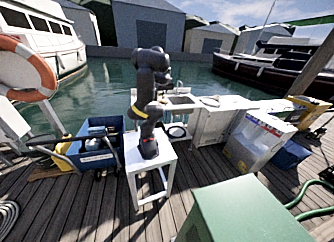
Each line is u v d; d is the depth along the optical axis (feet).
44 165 4.452
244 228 1.220
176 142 6.681
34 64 3.268
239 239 1.145
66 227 3.320
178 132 6.026
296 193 4.630
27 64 3.446
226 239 1.138
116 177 4.672
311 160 6.222
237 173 5.219
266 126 4.190
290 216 1.343
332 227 3.429
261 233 1.196
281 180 5.075
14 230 3.196
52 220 3.427
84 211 3.665
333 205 4.342
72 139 2.305
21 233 3.156
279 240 1.160
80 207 3.743
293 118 7.252
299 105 7.312
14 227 3.246
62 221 3.424
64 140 2.268
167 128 6.260
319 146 7.289
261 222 1.275
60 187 4.210
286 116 6.863
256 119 4.502
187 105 4.567
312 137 7.662
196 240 1.627
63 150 4.320
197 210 1.505
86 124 4.864
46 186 4.205
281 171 5.481
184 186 4.554
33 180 4.291
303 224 3.774
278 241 1.153
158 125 6.016
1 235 3.057
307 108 6.959
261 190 1.579
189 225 1.846
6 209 3.519
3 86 3.423
